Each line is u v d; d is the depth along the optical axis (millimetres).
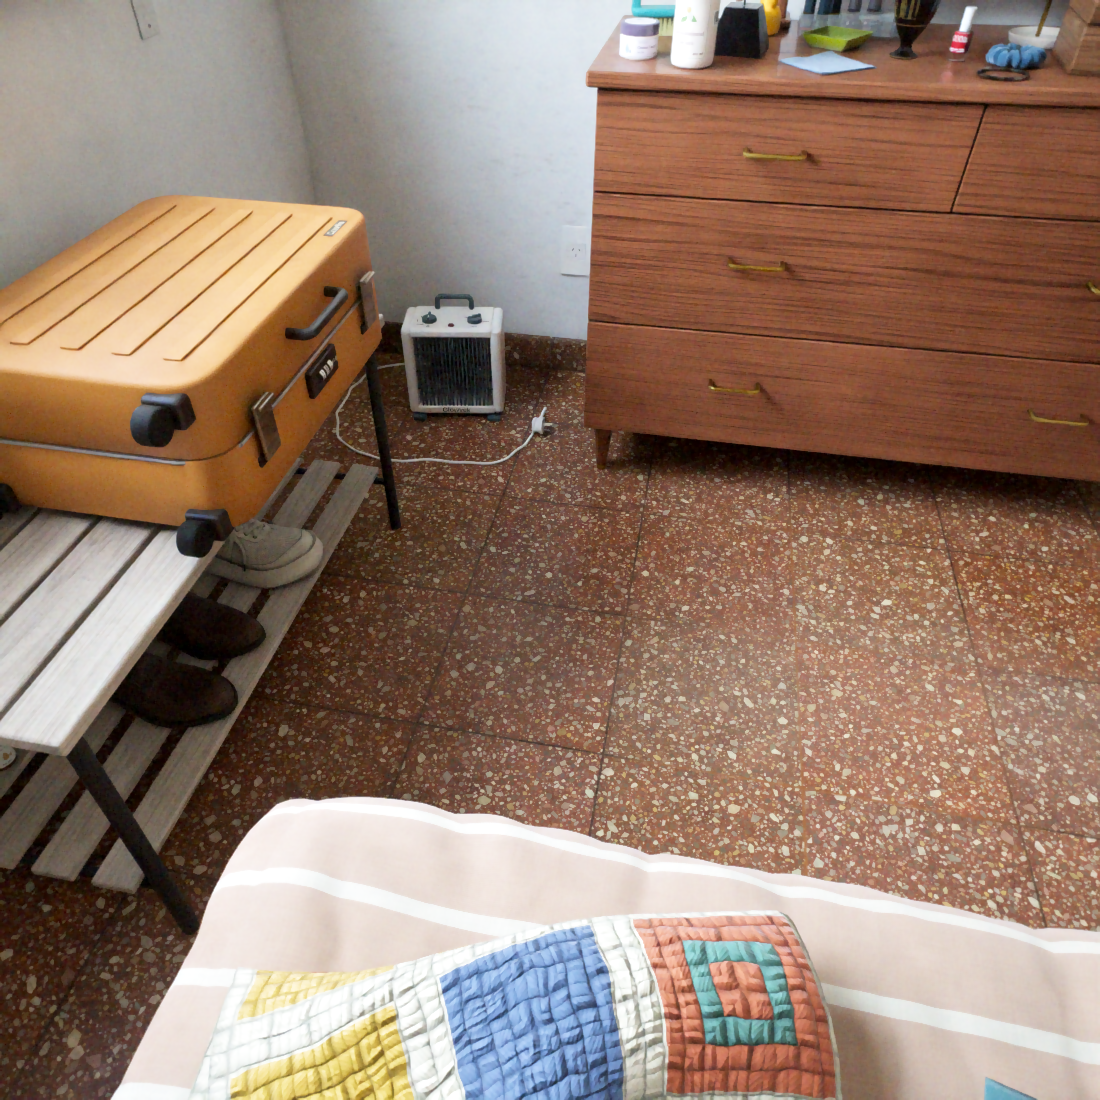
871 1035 508
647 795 1239
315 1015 456
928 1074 492
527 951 468
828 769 1272
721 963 468
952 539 1672
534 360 2179
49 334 914
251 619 1284
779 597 1550
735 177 1358
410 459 1875
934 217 1340
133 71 1346
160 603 899
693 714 1349
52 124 1197
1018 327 1428
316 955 533
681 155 1352
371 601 1545
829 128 1285
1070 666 1424
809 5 1449
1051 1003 519
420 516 1731
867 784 1252
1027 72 1254
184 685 1173
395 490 1644
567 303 2068
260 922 549
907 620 1505
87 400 864
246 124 1683
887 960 536
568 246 1963
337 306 1046
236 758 1290
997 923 564
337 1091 434
